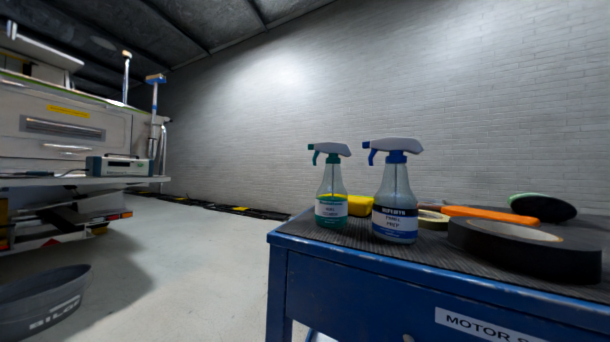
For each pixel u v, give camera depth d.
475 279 0.158
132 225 1.947
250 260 1.245
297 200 2.512
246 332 0.686
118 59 3.913
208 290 0.922
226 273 1.079
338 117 2.264
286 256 0.252
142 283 0.964
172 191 4.095
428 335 0.170
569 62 1.388
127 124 1.206
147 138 1.332
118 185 1.186
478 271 0.167
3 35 1.662
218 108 3.400
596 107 1.321
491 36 1.606
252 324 0.723
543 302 0.135
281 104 2.696
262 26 2.740
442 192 1.739
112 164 0.845
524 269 0.168
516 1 1.537
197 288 0.935
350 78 2.205
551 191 1.412
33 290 0.756
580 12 1.370
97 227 1.687
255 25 2.821
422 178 1.820
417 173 1.842
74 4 2.591
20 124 0.833
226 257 1.279
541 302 0.136
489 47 1.610
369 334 0.194
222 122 3.332
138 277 1.016
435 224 0.294
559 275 0.155
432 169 1.783
